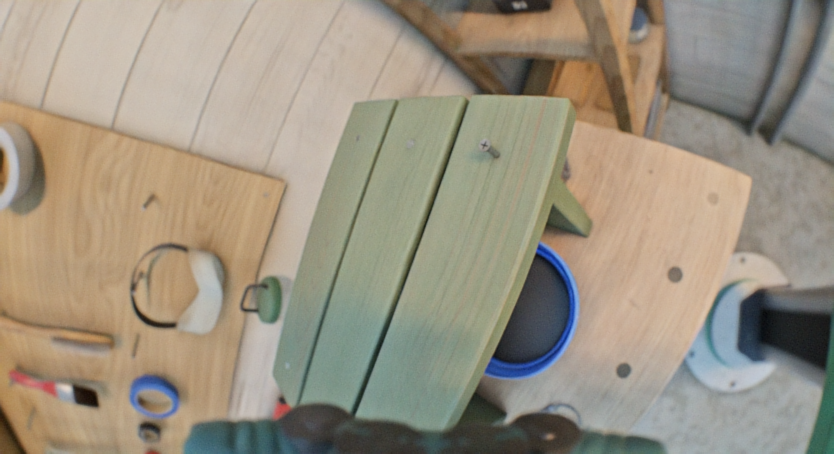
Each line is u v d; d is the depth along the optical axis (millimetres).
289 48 432
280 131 487
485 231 176
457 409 168
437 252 198
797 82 273
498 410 339
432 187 214
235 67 392
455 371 169
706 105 743
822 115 260
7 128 139
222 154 436
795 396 317
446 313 183
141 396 430
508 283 159
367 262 246
